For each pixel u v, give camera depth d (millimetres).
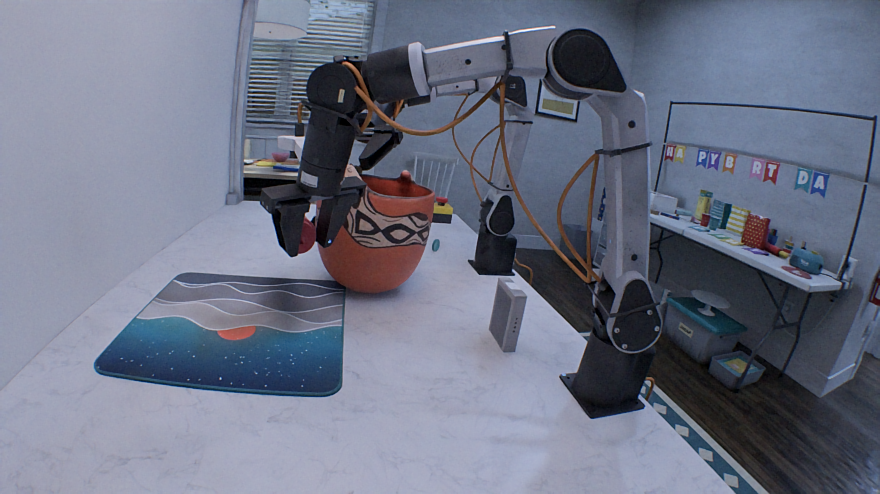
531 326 621
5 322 250
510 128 780
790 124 1857
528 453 346
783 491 941
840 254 1517
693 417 1455
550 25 3258
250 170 1999
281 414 351
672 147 2755
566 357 535
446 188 3562
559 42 311
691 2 2614
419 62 351
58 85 315
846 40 1308
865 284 1331
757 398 1571
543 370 497
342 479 289
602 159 3808
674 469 319
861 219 1375
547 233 3936
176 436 283
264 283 631
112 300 473
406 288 710
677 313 2150
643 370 418
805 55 1646
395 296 670
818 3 1435
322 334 508
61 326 363
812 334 1663
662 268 3142
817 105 1625
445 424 378
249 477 267
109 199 489
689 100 2804
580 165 3776
